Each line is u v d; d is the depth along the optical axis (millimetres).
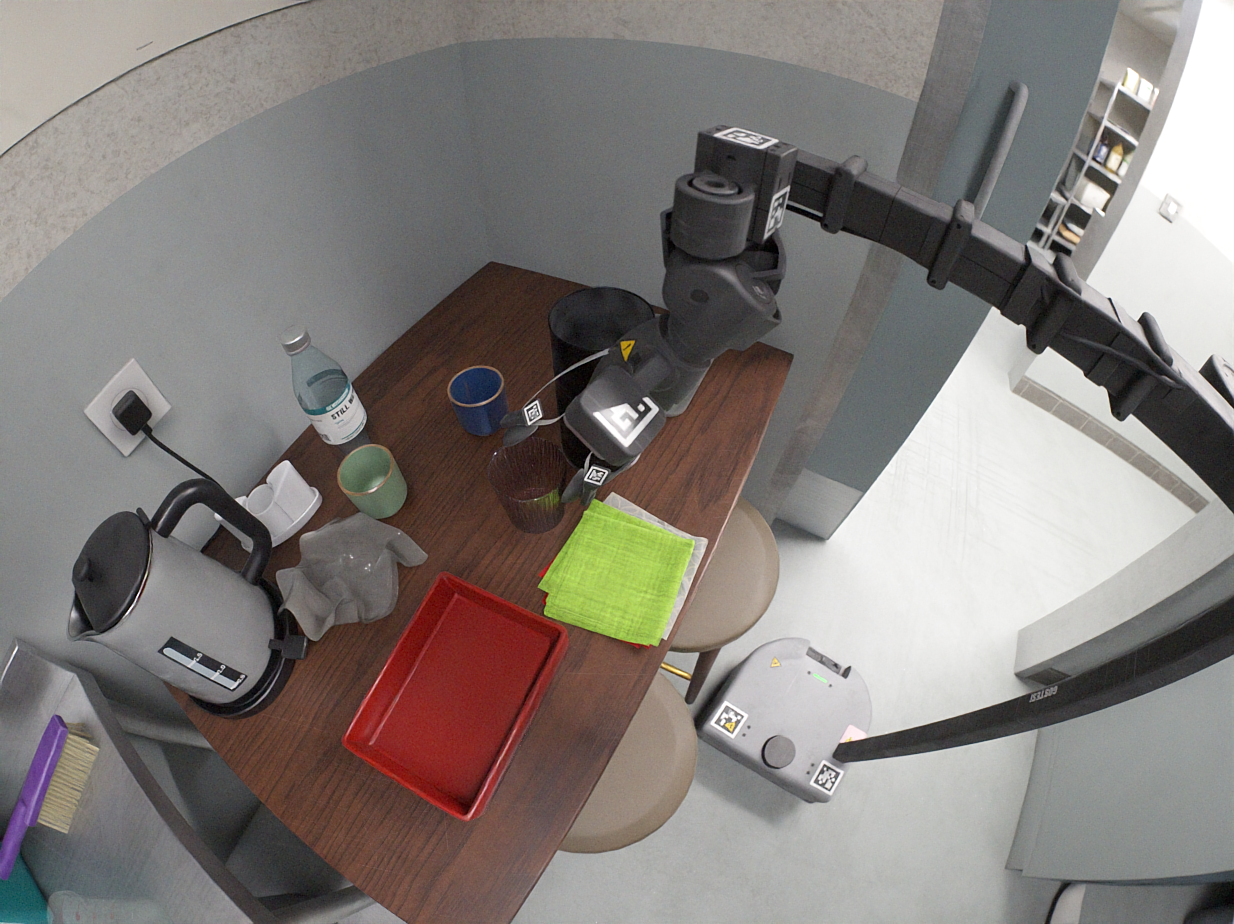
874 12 309
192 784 560
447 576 452
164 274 357
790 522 1345
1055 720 344
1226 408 136
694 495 570
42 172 172
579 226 744
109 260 287
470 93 609
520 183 721
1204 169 534
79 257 253
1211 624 169
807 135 470
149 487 427
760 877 828
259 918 238
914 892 745
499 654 456
